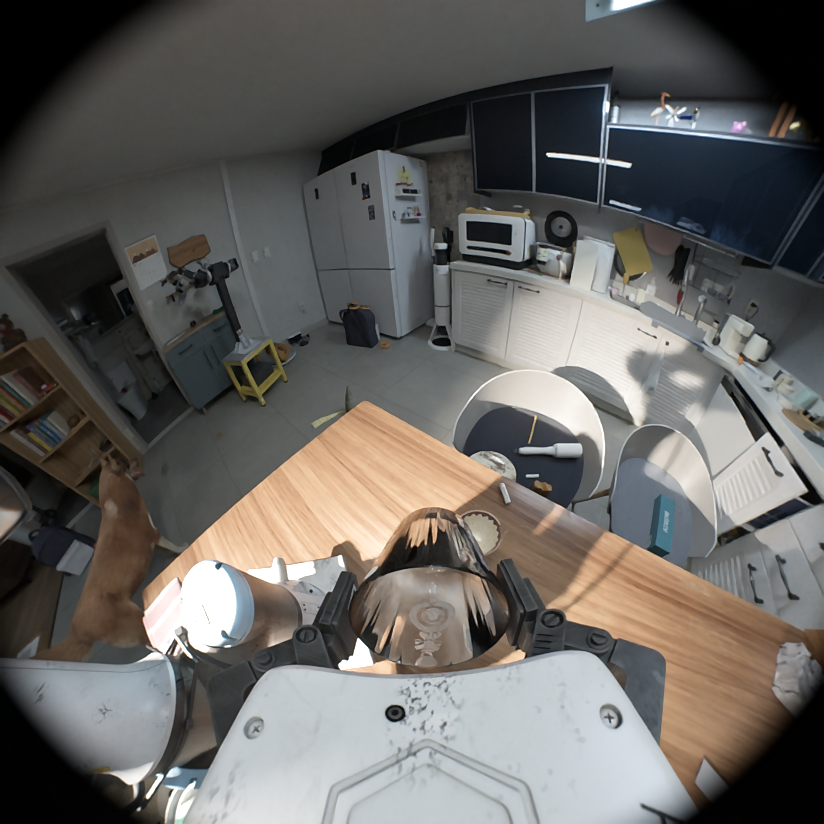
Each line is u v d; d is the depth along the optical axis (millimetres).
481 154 1051
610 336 1206
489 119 801
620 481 629
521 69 413
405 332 2456
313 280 2581
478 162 1113
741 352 645
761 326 511
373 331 2330
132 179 530
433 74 538
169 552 842
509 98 619
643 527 487
